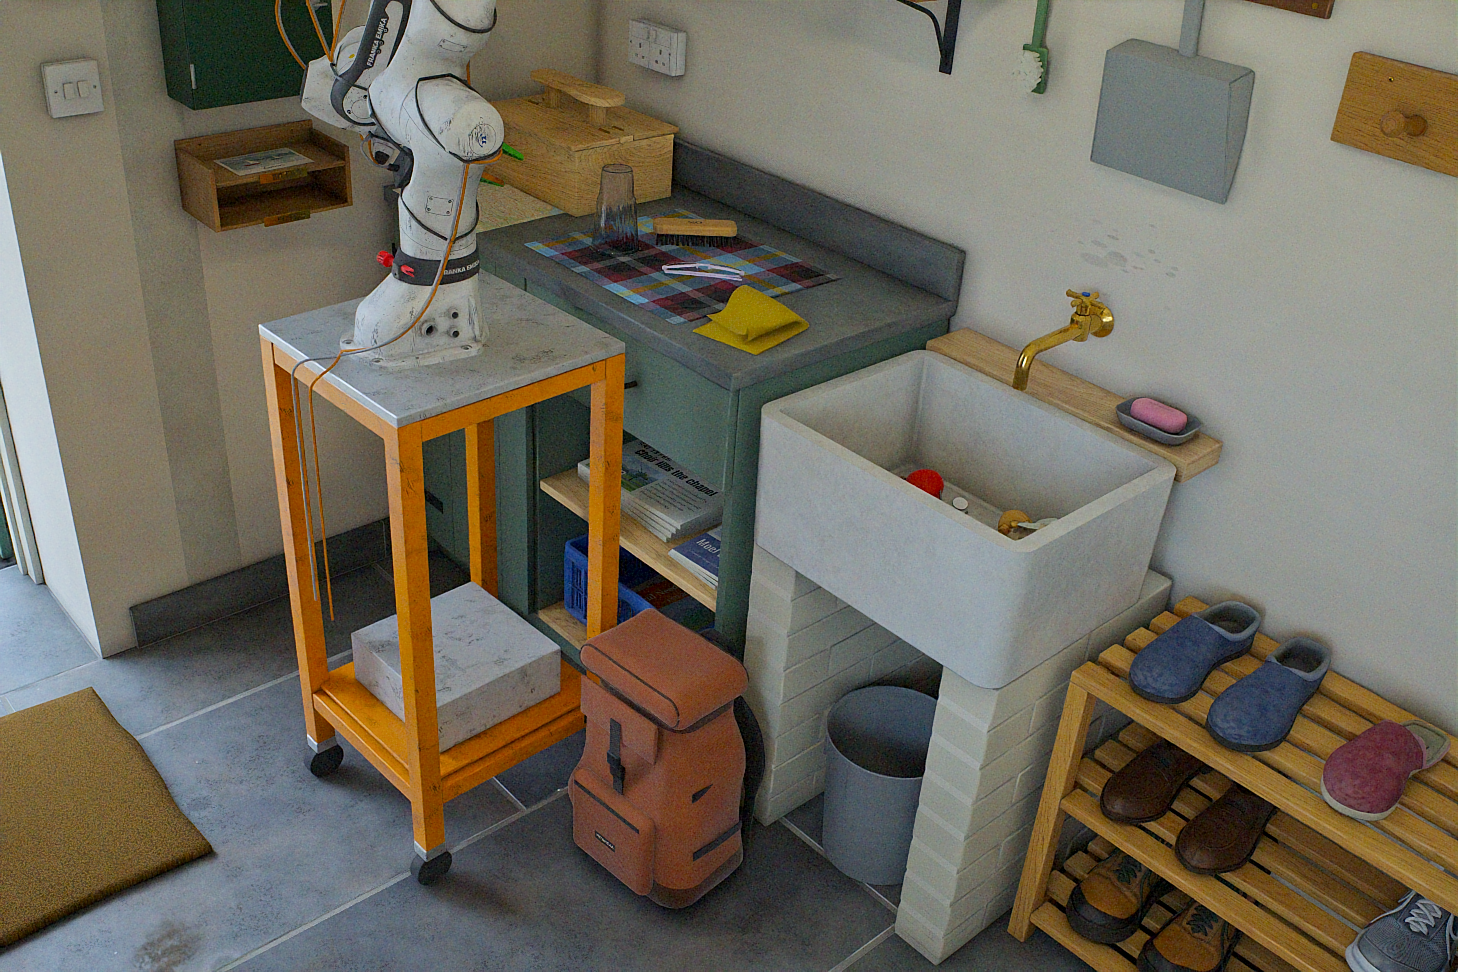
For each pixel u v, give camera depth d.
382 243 2.800
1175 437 2.055
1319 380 1.953
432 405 1.874
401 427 1.849
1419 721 1.929
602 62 2.962
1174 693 1.946
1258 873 1.996
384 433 1.876
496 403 1.956
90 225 2.375
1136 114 1.985
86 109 2.262
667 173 2.739
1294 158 1.881
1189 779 2.148
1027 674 1.975
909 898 2.225
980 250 2.346
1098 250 2.168
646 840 2.178
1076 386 2.237
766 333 2.206
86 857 2.275
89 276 2.412
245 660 2.785
